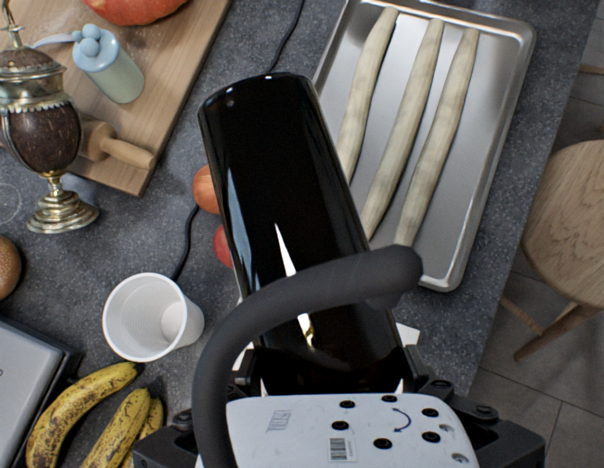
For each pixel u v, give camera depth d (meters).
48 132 0.597
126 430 0.582
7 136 0.591
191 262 0.690
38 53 0.588
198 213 0.706
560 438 1.397
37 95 0.586
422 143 0.688
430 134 0.663
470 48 0.682
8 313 0.706
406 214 0.639
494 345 1.474
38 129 0.590
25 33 0.792
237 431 0.188
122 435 0.579
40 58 0.585
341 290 0.071
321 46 0.743
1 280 0.683
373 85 0.692
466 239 0.640
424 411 0.196
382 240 0.664
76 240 0.719
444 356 0.622
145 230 0.709
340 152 0.666
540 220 0.903
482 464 0.188
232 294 0.673
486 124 0.683
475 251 0.647
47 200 0.663
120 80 0.691
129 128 0.730
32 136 0.591
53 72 0.586
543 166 0.662
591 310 0.961
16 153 0.602
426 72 0.678
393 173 0.652
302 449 0.171
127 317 0.598
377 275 0.067
